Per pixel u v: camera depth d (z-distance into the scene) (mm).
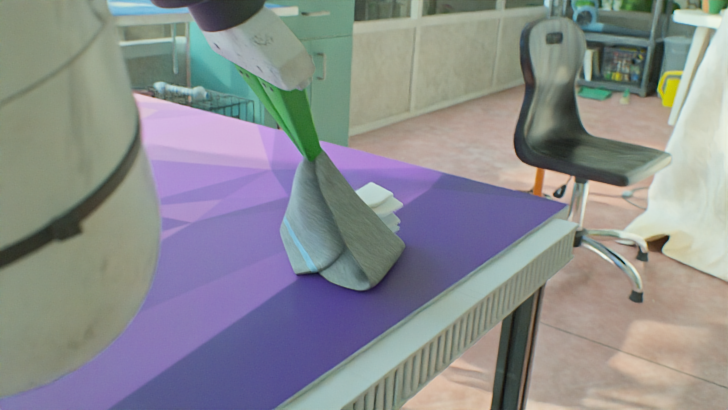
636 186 3233
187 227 716
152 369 476
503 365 907
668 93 5105
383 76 4023
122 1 2156
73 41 168
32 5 153
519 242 734
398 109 4253
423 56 4347
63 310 191
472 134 4025
